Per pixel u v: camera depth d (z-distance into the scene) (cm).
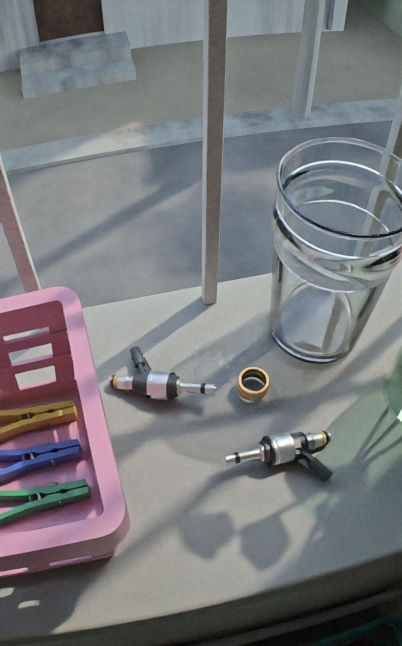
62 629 33.5
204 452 40.4
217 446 40.6
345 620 122.2
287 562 36.1
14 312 34.9
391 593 104.6
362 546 36.5
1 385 40.1
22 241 37.0
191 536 37.1
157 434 41.1
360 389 43.0
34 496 37.3
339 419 41.7
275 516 37.8
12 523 37.0
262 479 39.3
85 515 37.4
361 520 37.5
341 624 121.7
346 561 36.0
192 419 41.8
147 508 38.2
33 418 40.0
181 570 35.9
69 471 39.1
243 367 44.1
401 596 104.9
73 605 34.4
